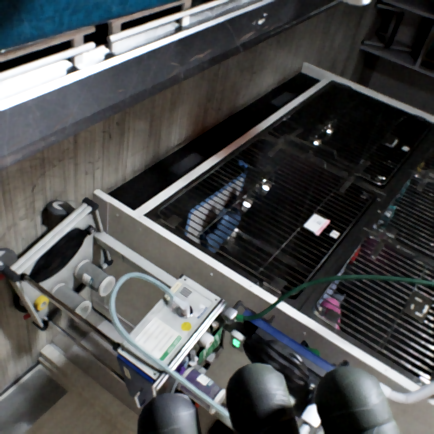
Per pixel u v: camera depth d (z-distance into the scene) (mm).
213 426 2350
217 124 2905
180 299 1704
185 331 1678
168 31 561
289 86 3397
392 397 1679
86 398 2428
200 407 2435
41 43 412
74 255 2050
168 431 105
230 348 2197
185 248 2048
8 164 439
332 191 2705
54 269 1973
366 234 2299
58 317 2507
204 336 1688
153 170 2498
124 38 509
